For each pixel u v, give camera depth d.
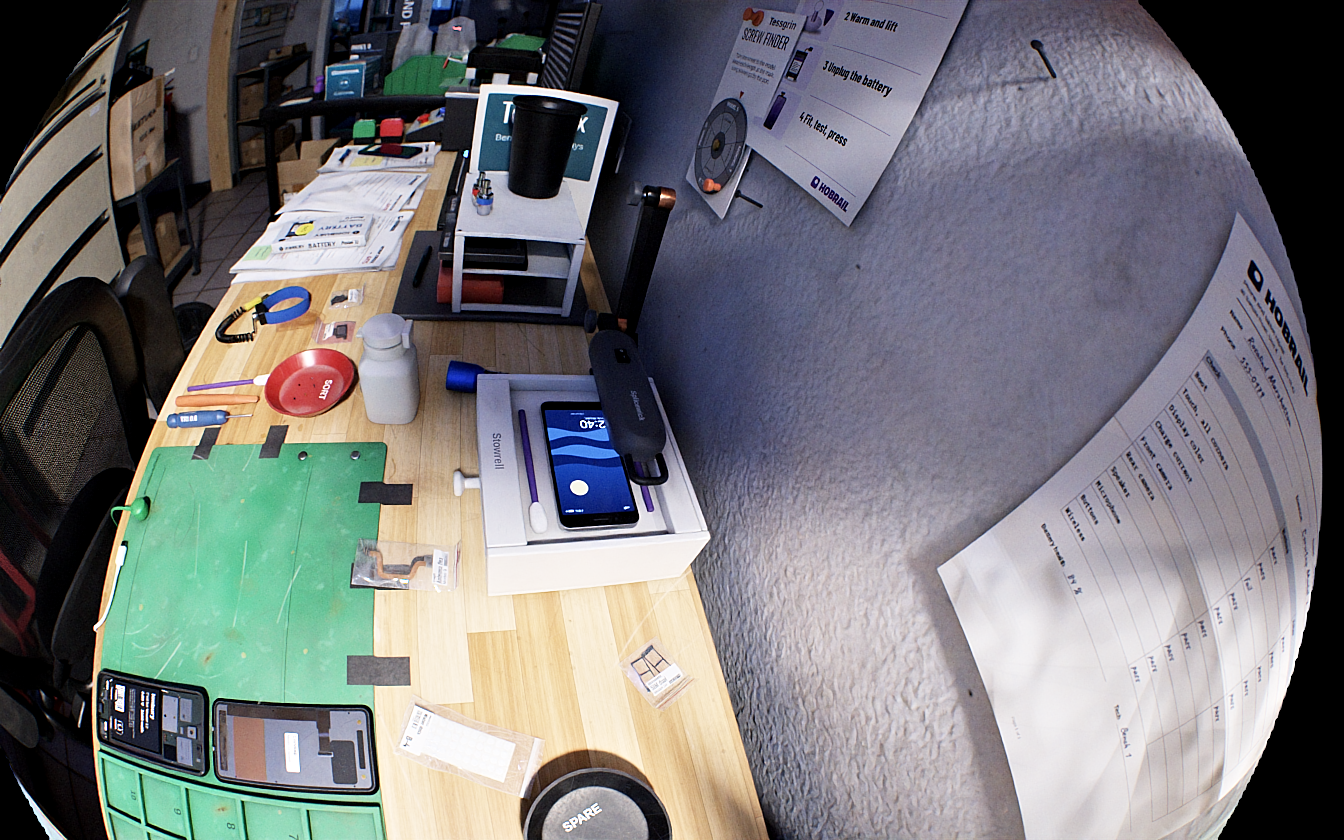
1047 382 0.178
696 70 0.496
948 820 0.207
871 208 0.280
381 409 0.438
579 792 0.295
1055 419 0.175
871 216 0.282
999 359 0.205
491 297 0.595
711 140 0.462
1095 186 0.124
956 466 0.238
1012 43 0.129
